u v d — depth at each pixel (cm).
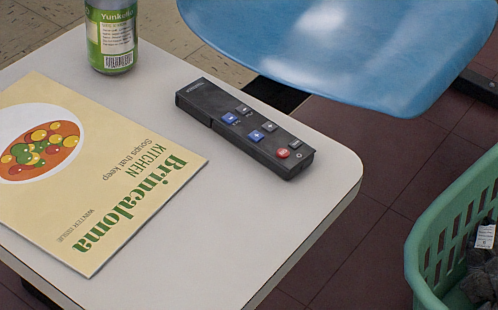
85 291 70.8
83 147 84.4
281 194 82.6
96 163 82.8
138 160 83.7
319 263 134.2
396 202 147.1
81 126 87.0
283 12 113.3
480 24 112.7
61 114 88.2
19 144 83.8
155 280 72.6
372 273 133.6
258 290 72.9
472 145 162.0
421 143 160.8
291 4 115.3
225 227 78.4
